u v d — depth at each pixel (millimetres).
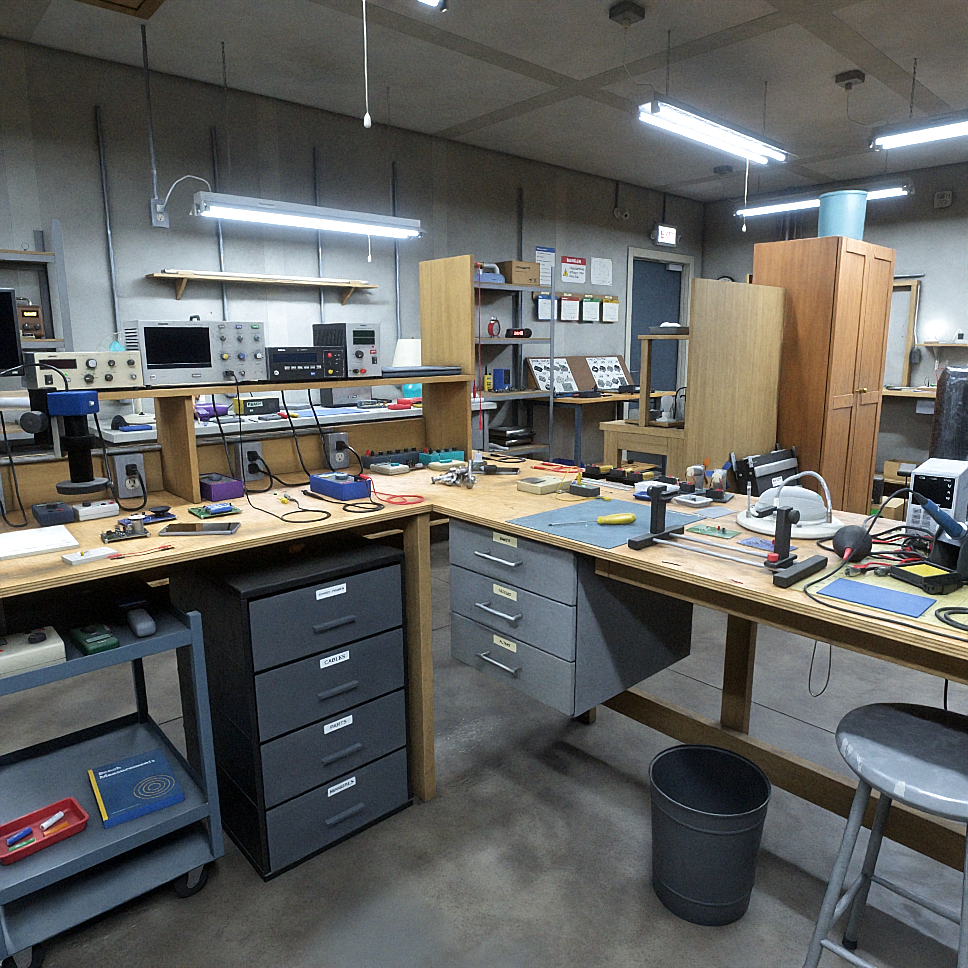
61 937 1484
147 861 1573
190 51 3195
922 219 5429
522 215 5161
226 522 1573
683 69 3453
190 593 1759
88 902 1451
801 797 1760
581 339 5842
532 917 1546
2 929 1304
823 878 1648
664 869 1552
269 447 2168
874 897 1586
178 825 1518
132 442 3601
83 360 1554
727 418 3438
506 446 5086
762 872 1671
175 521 1620
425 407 2548
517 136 4595
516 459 2464
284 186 3950
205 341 1742
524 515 1663
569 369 5651
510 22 2940
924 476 1337
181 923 1527
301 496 1881
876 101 3885
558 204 5437
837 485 3884
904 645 1047
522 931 1508
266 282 3844
